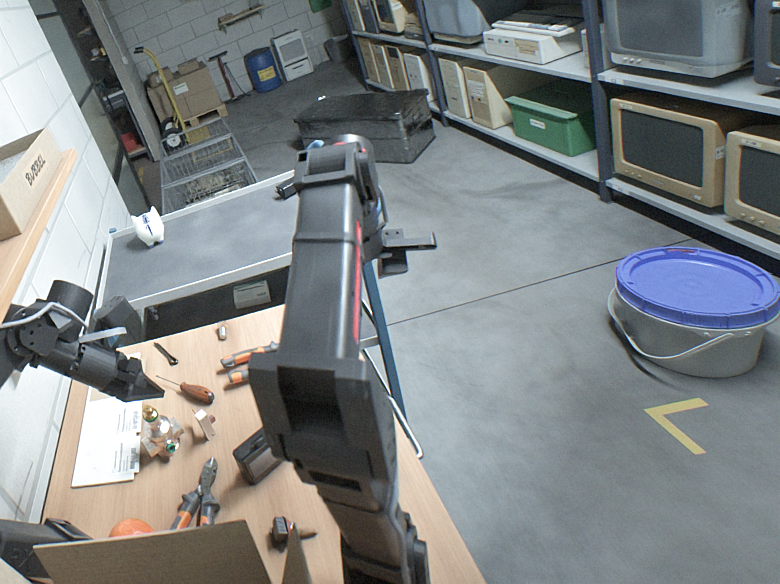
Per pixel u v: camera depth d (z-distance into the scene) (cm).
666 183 138.9
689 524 83.0
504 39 195.8
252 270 111.7
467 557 44.3
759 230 116.6
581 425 109.2
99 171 207.1
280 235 120.0
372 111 272.9
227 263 120.3
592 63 150.7
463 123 254.0
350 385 27.0
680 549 80.7
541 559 90.9
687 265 110.1
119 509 69.7
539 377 125.3
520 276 158.9
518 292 153.7
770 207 109.4
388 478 27.6
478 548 98.5
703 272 106.3
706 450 91.3
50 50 206.8
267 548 55.0
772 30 96.5
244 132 439.2
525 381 126.5
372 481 28.6
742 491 82.7
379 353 162.0
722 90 113.2
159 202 384.8
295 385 33.3
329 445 30.0
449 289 170.8
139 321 179.0
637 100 142.1
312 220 39.1
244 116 481.1
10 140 128.1
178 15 539.7
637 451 98.2
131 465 75.9
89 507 72.3
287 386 33.7
